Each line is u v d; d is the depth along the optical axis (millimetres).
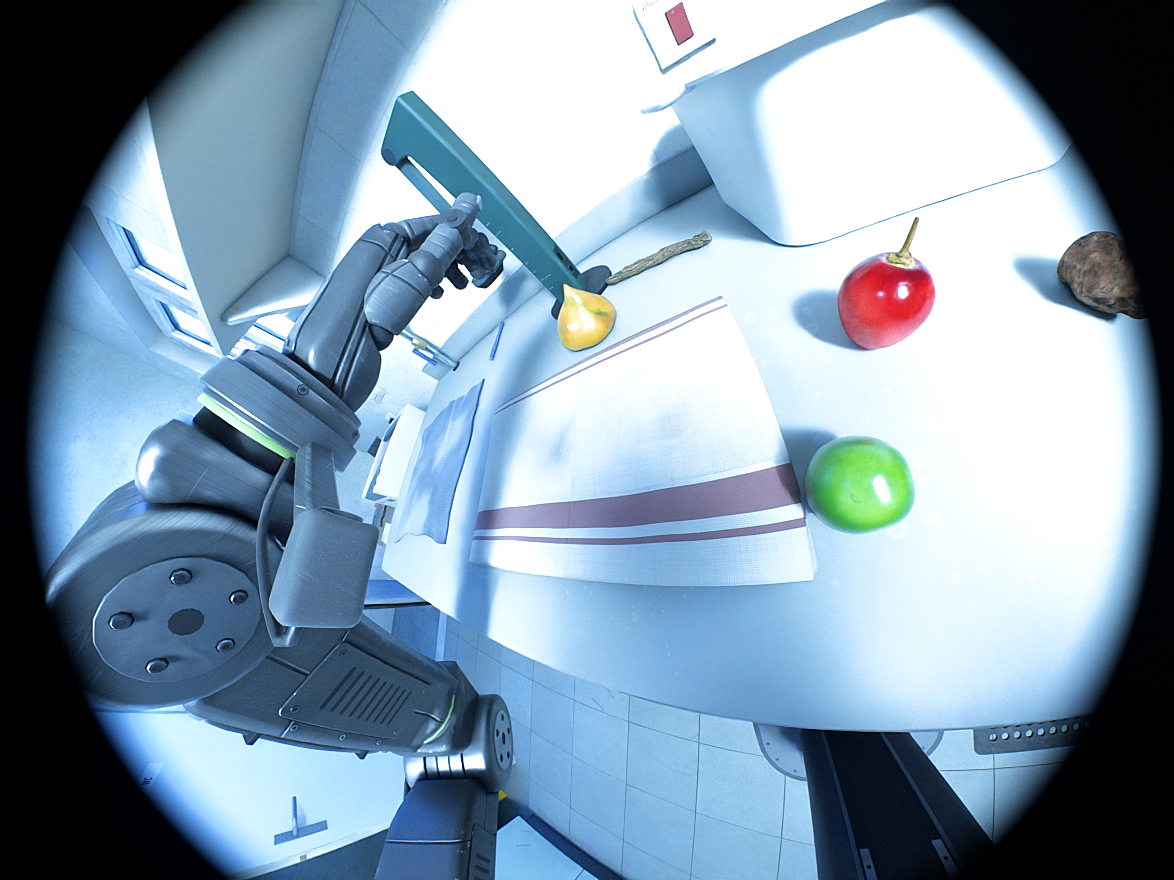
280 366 55
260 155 137
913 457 88
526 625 199
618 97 209
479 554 260
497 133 247
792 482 120
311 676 59
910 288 71
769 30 94
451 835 75
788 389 144
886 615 74
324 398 68
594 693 886
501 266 374
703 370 184
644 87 195
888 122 62
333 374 72
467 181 209
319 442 66
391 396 911
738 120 100
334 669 69
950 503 70
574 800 674
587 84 195
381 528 1250
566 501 219
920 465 84
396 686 98
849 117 69
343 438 80
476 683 1284
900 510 66
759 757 479
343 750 67
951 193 80
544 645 180
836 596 91
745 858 313
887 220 120
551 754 837
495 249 331
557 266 319
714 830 408
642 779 613
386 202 312
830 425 121
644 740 691
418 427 807
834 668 78
